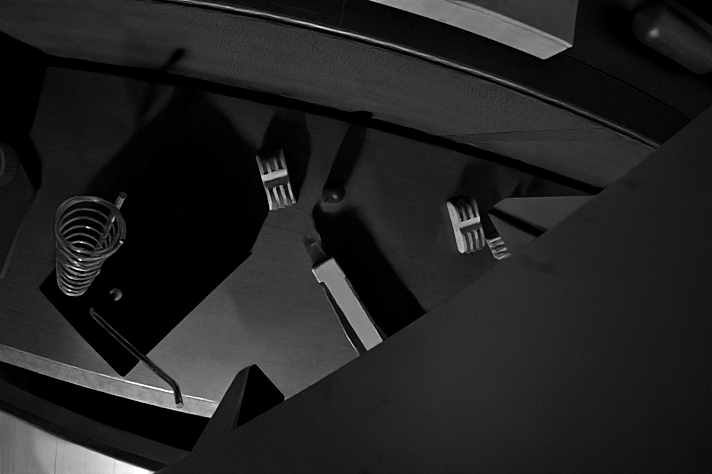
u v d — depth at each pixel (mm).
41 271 282
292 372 313
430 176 305
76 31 198
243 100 284
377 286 311
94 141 275
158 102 277
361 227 304
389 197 304
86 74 268
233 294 301
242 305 302
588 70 170
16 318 284
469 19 142
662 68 187
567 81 170
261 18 157
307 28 160
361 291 310
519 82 168
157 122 279
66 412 367
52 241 281
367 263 308
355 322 298
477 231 301
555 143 231
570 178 322
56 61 289
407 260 311
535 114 190
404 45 161
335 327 312
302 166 294
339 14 157
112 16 169
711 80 192
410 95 217
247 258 298
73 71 267
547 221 73
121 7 156
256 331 306
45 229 279
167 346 300
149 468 342
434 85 190
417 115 257
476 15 137
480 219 313
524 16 134
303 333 310
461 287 318
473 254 316
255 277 301
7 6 160
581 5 178
